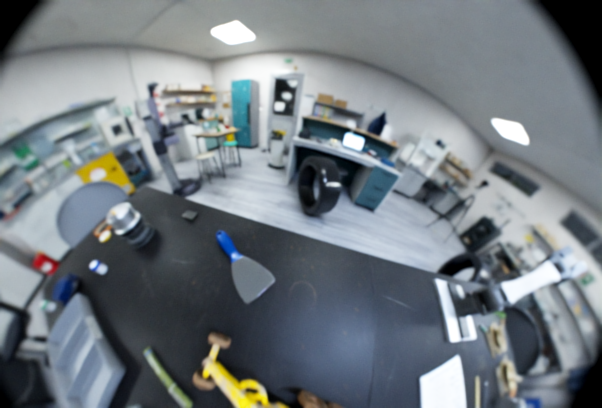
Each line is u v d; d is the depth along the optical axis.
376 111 1.951
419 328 0.179
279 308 0.213
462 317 0.152
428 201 2.445
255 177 1.990
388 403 0.081
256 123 2.794
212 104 2.527
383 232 1.490
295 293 0.237
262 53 1.523
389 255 1.229
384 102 1.739
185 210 0.348
